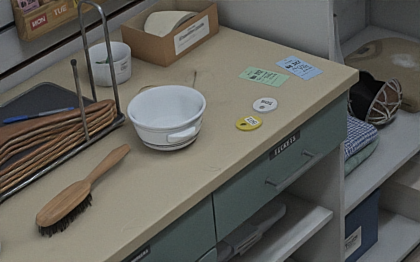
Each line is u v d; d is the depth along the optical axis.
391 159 2.516
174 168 1.774
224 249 2.081
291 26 2.099
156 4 2.193
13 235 1.660
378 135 2.560
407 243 2.747
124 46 2.080
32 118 1.952
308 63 2.039
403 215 2.845
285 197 2.285
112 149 1.848
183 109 1.888
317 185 2.216
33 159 1.773
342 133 2.056
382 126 2.647
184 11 2.157
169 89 1.882
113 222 1.660
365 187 2.429
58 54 2.169
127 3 2.280
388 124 2.652
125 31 2.120
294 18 2.081
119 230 1.640
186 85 2.019
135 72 2.089
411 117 2.668
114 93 1.903
